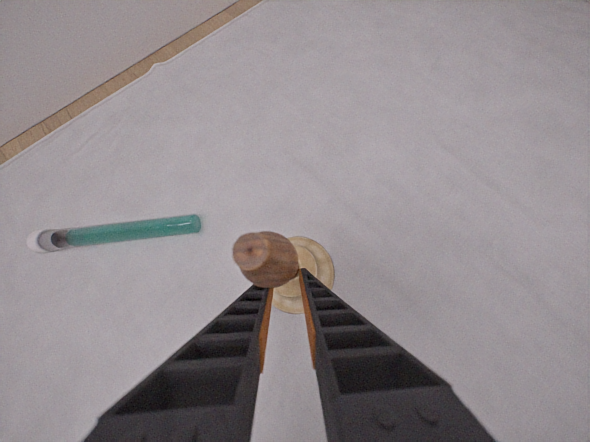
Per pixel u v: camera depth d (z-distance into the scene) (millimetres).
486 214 222
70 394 193
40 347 209
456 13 335
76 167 283
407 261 207
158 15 330
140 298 218
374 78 300
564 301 191
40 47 273
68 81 311
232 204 248
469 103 273
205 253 230
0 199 274
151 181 267
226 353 71
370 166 252
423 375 56
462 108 271
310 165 258
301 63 321
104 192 266
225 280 218
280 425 174
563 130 250
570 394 169
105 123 307
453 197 231
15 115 297
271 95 303
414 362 59
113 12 296
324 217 231
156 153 282
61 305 222
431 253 213
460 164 244
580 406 166
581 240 207
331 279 204
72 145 297
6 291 231
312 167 257
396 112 277
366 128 271
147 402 53
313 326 78
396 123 271
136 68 346
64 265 237
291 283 156
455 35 318
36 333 214
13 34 253
